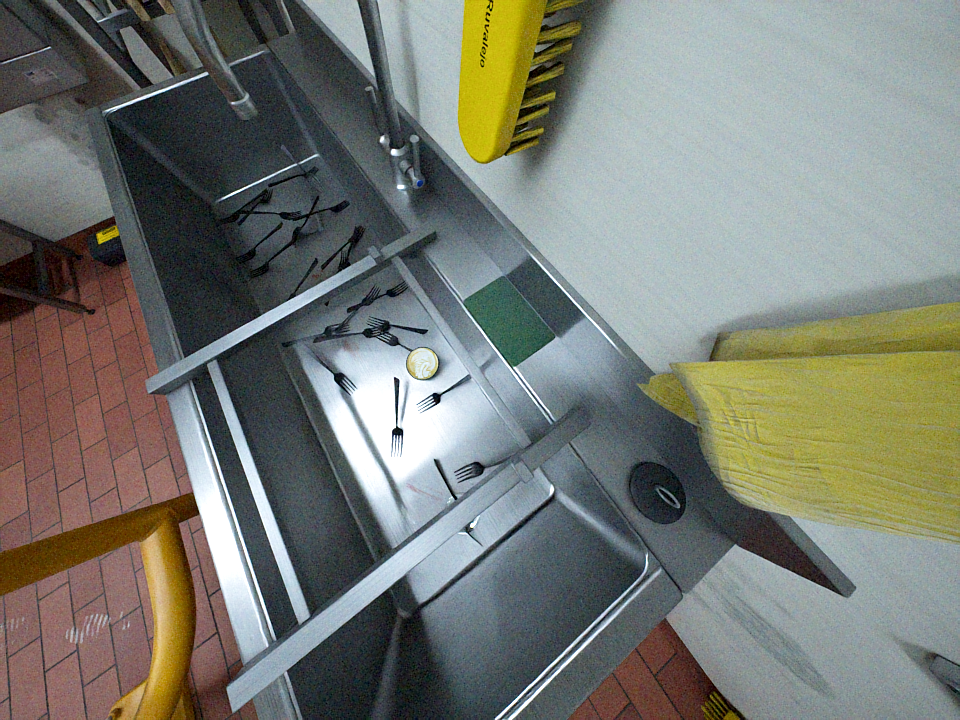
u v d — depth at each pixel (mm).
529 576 441
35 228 1380
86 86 1130
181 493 1123
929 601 199
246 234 885
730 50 139
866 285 143
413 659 439
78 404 1259
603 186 239
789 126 136
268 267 824
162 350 439
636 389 331
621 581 336
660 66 164
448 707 332
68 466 1169
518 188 337
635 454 370
